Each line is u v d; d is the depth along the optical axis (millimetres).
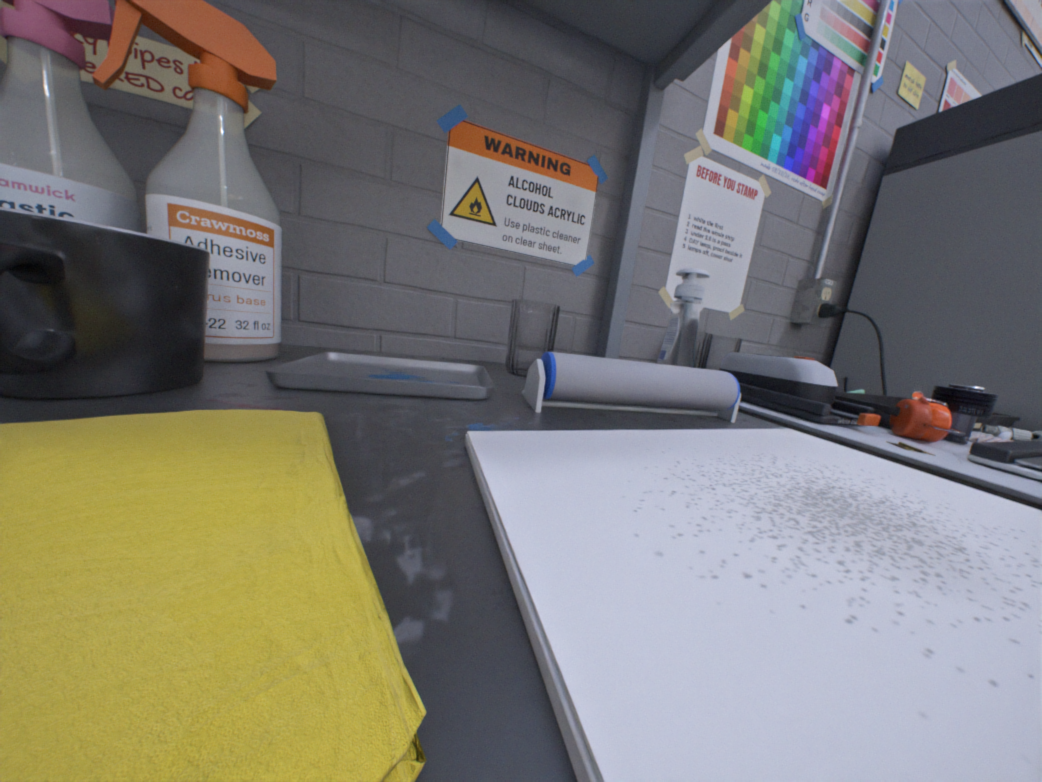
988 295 565
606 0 380
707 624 69
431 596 75
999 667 66
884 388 594
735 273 660
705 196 596
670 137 548
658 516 110
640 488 129
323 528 82
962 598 87
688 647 63
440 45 409
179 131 343
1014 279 539
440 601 74
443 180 443
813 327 786
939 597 86
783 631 69
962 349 591
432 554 88
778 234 682
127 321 161
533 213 491
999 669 66
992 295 561
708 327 666
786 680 59
